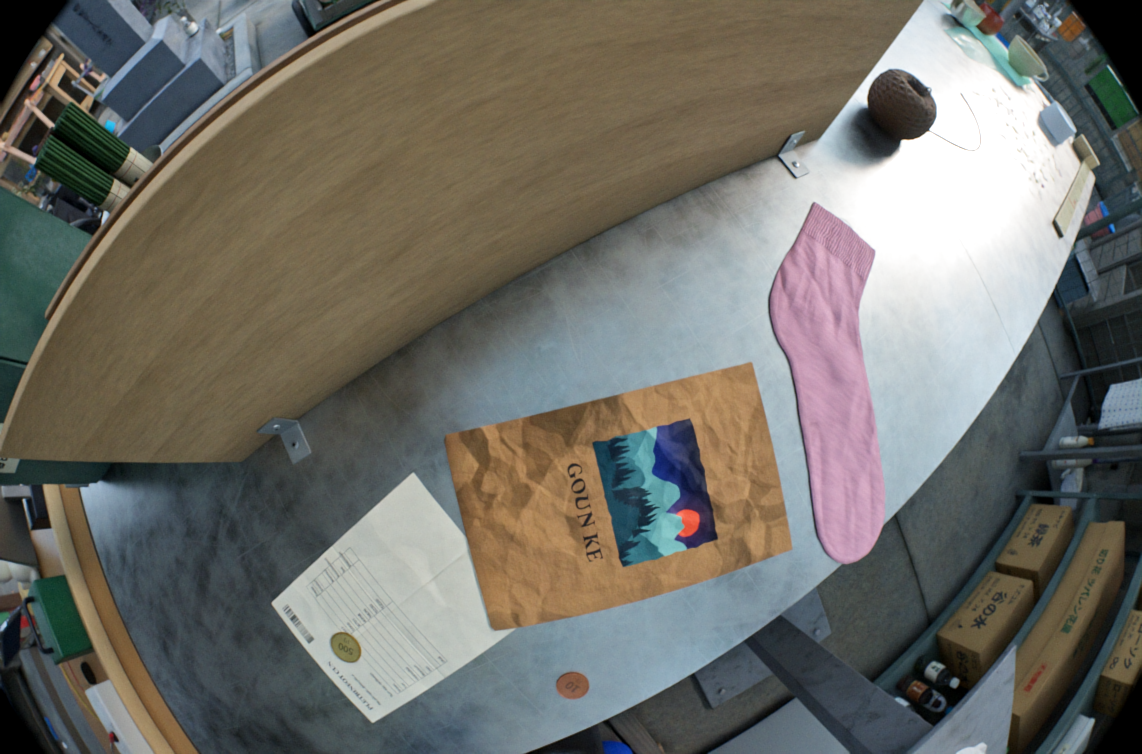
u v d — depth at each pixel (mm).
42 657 870
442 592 259
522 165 171
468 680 251
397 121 111
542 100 137
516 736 244
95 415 108
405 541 263
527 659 253
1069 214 305
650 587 258
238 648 248
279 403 233
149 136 1045
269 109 77
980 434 1115
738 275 286
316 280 159
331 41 74
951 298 287
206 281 113
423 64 95
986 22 342
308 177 109
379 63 86
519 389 276
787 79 188
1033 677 449
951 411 274
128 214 68
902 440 271
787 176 299
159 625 246
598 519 264
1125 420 537
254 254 121
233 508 264
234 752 229
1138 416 472
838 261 287
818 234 289
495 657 253
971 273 292
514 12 91
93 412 106
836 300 283
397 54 86
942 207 301
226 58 1222
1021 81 364
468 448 269
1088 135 1166
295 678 247
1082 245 942
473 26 90
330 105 90
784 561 261
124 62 658
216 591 254
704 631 256
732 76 169
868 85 321
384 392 276
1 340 87
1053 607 557
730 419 272
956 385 277
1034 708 390
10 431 62
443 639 254
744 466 268
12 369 98
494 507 265
